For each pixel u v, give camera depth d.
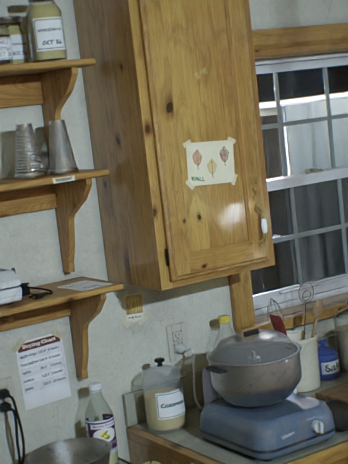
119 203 2.894
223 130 2.843
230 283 3.271
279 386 2.717
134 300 3.089
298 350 2.786
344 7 3.482
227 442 2.758
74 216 2.865
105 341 3.043
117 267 2.970
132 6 2.676
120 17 2.716
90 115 2.951
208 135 2.817
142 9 2.677
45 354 2.936
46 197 2.890
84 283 2.855
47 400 2.948
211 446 2.829
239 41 2.846
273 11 3.318
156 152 2.732
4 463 2.887
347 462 2.774
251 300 3.319
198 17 2.777
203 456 2.759
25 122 2.863
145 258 2.822
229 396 2.752
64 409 2.981
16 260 2.871
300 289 3.545
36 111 2.880
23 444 2.821
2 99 2.802
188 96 2.774
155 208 2.749
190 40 2.767
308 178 3.537
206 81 2.803
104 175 2.741
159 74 2.709
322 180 3.572
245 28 2.862
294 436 2.679
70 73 2.703
